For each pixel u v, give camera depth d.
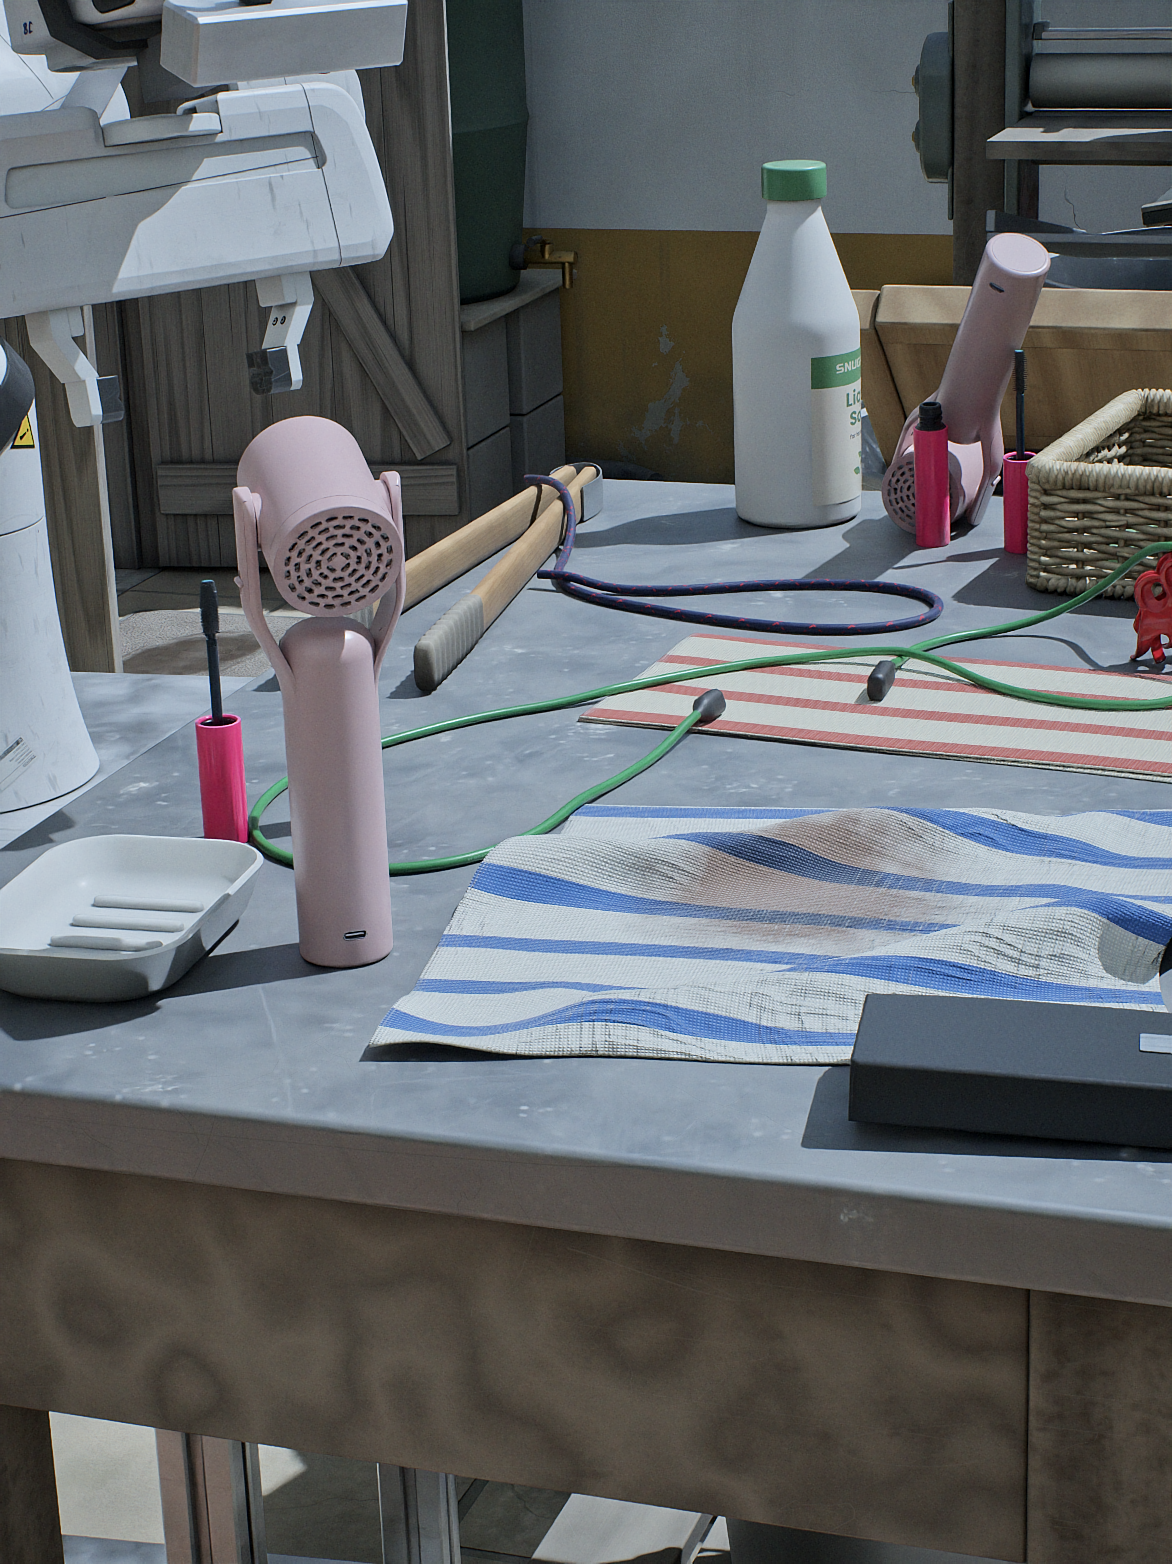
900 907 1.176
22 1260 1.117
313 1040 1.077
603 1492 1.065
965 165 2.725
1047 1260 0.941
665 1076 1.037
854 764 1.343
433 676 1.460
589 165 5.206
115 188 1.200
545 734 1.399
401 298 4.761
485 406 4.923
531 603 1.613
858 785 1.316
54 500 3.745
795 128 5.070
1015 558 1.665
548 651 1.527
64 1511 2.318
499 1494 2.319
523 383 5.086
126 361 4.897
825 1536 1.670
